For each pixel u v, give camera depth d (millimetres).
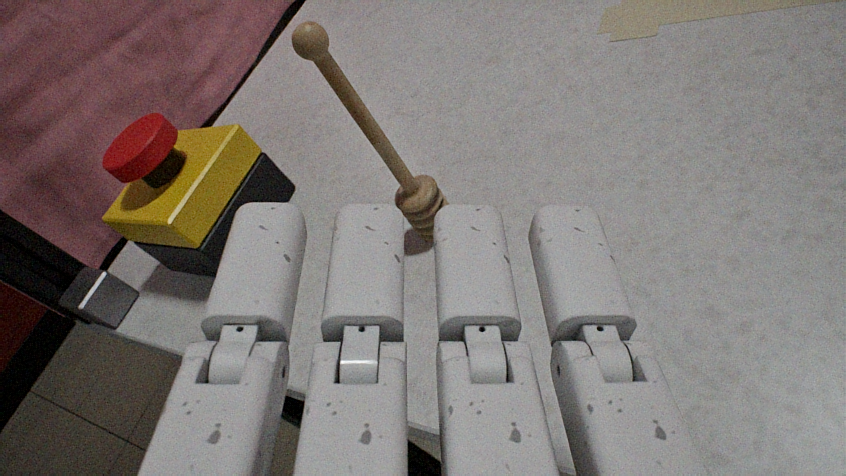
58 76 346
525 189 240
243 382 77
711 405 157
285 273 95
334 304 89
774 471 141
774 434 145
